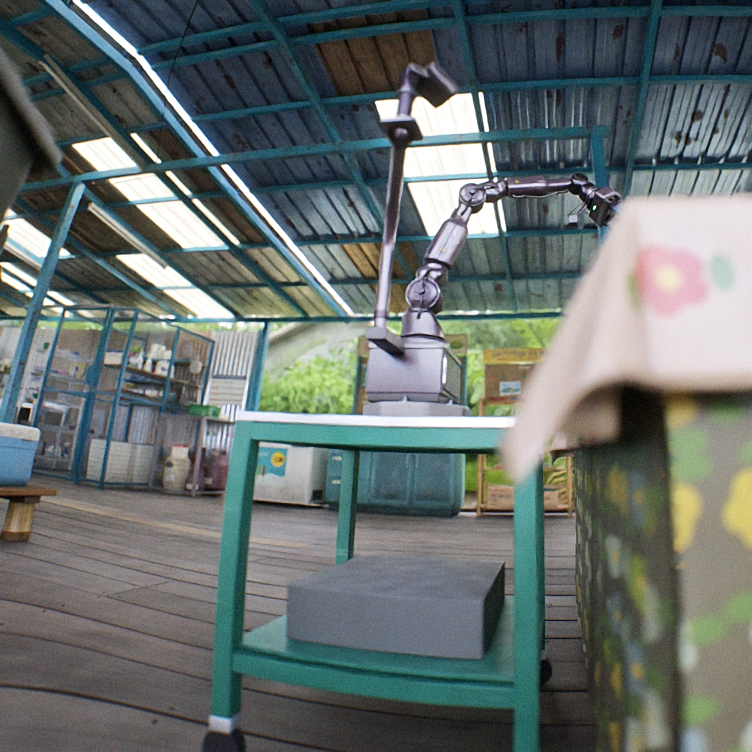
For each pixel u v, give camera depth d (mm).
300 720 777
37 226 4666
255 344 6271
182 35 2727
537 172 3907
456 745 737
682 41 2865
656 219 403
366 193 4062
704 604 298
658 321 358
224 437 5791
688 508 327
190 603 1394
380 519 4325
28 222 4591
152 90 3051
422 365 1009
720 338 348
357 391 5807
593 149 3206
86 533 2139
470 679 644
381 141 3425
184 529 2789
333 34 2773
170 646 1024
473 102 3148
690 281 372
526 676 625
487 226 4683
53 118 3266
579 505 1433
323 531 3377
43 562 1504
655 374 340
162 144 3650
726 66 2981
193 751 630
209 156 3560
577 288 5841
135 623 1124
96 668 838
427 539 3270
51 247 3383
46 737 635
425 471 4841
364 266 5406
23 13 2300
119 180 4009
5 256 5310
